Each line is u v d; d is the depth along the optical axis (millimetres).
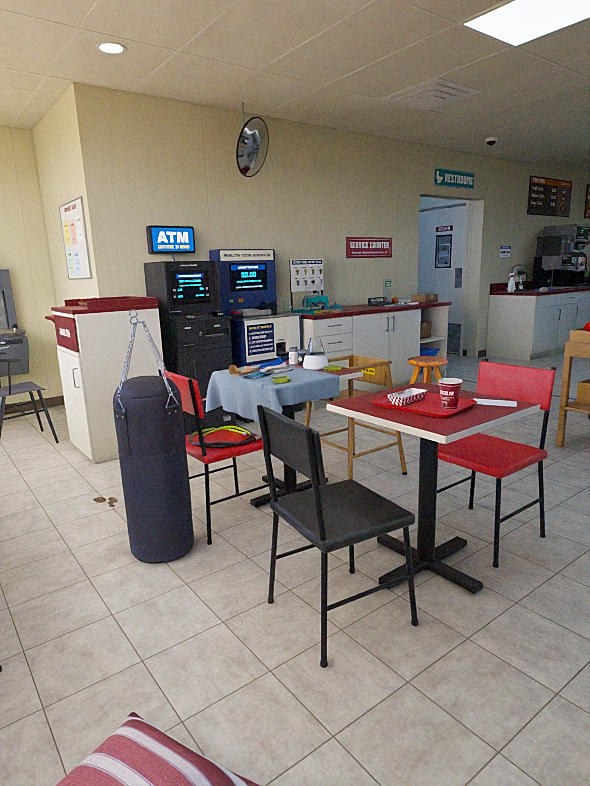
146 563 2382
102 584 2230
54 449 4025
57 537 2650
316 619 1959
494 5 2843
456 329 7629
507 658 1733
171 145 4227
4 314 4955
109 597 2138
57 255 4889
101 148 3913
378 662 1735
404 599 2060
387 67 3669
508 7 2864
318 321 4682
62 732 1509
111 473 3491
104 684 1681
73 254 4411
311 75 3770
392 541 2422
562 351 7593
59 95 3994
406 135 5577
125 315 3622
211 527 2699
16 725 1538
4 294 4863
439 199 7421
